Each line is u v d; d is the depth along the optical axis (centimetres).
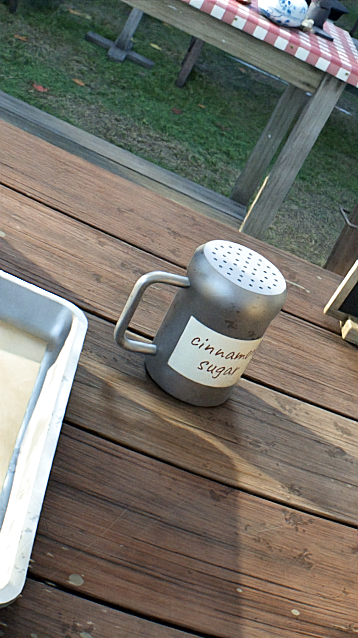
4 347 54.2
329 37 246.6
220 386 60.9
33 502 40.3
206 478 55.0
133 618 40.3
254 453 59.6
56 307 58.0
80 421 52.8
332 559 53.0
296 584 49.2
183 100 437.6
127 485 49.8
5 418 48.3
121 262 74.1
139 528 46.9
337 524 56.7
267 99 519.6
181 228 86.6
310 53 223.1
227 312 58.2
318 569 51.5
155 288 73.3
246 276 59.9
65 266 68.5
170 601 42.9
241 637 42.9
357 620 48.6
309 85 231.0
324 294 90.1
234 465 57.2
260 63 227.5
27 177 78.4
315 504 57.7
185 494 51.9
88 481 48.2
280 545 51.9
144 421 56.4
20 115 256.7
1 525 40.7
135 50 473.9
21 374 52.7
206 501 52.3
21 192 75.5
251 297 58.3
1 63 352.8
